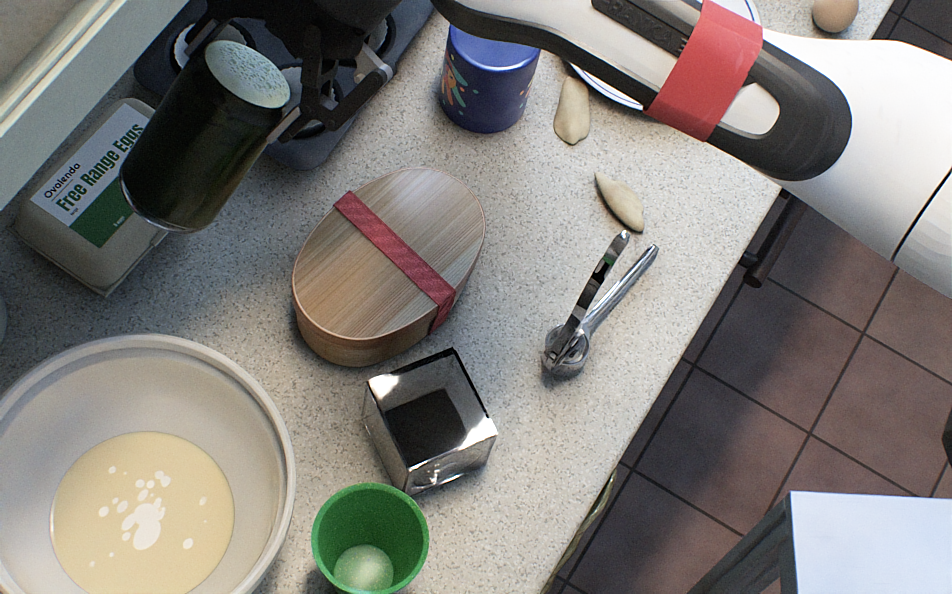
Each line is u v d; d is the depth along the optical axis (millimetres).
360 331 1172
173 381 1141
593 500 1208
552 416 1234
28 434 1110
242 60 1019
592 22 772
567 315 1275
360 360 1218
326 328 1169
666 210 1331
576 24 776
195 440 1161
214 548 1130
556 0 773
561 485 1209
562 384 1247
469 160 1329
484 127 1332
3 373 1194
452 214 1226
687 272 1307
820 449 2240
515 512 1195
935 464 2251
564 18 777
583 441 1228
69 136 1293
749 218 1338
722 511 2179
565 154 1344
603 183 1319
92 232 1179
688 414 2239
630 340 1272
